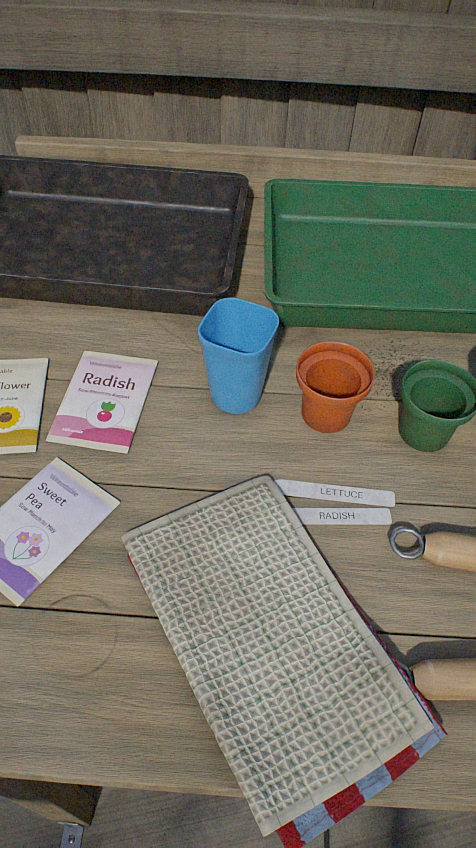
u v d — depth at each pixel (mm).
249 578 510
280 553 524
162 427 615
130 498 566
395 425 623
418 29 706
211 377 590
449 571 530
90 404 623
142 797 1147
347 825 1128
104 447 595
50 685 467
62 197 838
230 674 463
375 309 667
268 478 571
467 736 452
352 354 600
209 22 715
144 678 472
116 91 826
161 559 518
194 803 1144
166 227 805
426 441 588
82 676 472
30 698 461
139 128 868
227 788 429
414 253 784
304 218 820
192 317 709
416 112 828
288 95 823
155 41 735
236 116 842
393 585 522
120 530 547
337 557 536
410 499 572
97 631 493
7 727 448
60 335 688
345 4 730
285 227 810
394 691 442
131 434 603
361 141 858
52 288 692
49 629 493
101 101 836
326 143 868
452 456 602
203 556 520
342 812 416
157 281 741
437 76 746
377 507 566
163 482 577
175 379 653
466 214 813
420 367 589
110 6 710
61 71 811
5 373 646
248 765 420
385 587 520
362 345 689
